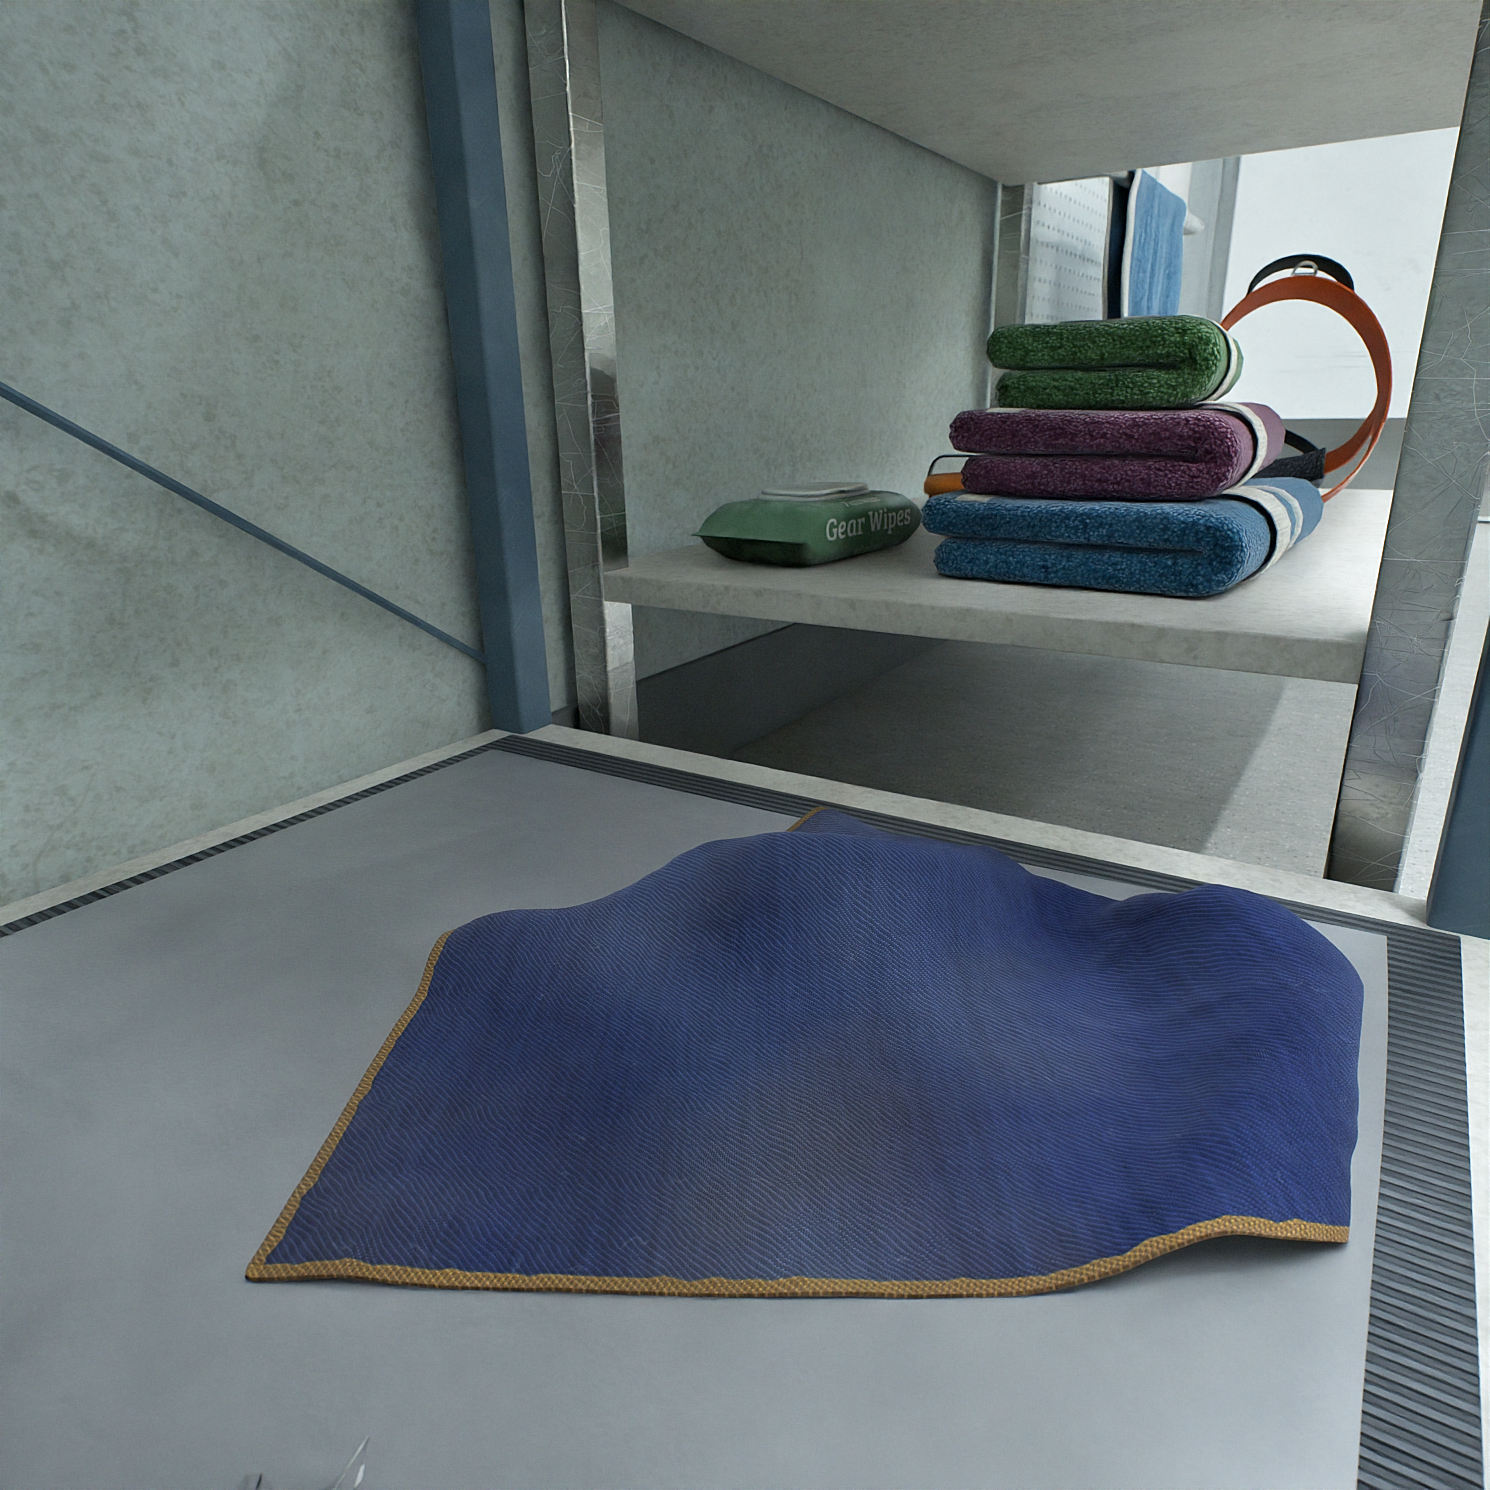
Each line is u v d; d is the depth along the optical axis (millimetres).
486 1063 349
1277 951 348
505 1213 284
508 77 672
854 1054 349
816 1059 346
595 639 778
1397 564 482
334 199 583
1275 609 581
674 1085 337
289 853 524
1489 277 434
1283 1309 252
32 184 460
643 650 893
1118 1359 240
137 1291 263
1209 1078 312
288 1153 311
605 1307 256
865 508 787
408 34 605
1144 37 801
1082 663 1352
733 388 943
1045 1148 305
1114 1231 268
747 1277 262
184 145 511
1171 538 609
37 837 505
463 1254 270
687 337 874
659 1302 257
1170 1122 303
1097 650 573
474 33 591
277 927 449
